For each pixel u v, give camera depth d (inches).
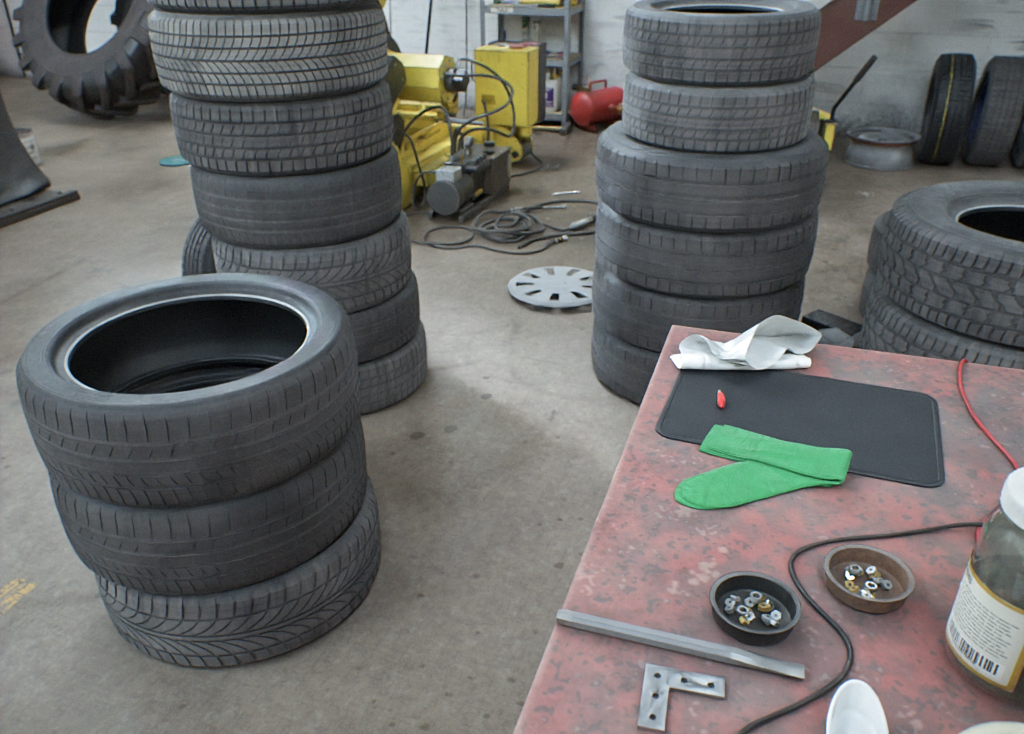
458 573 80.24
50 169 206.92
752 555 31.01
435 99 174.74
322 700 67.55
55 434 59.38
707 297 95.73
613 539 31.87
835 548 30.07
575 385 111.36
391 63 163.96
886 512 33.11
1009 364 79.36
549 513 88.01
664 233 93.55
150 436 57.57
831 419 38.94
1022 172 195.96
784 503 33.67
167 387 79.05
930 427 38.27
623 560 30.85
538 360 117.58
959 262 79.14
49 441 60.48
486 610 75.99
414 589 78.42
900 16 209.90
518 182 193.10
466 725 65.35
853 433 37.90
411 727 65.25
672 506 33.58
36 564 81.96
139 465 58.61
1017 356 79.21
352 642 72.85
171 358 80.13
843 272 144.30
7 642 73.25
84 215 175.48
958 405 40.06
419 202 180.83
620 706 25.24
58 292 140.25
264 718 66.11
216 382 80.45
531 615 75.40
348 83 86.11
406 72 173.14
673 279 95.08
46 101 280.67
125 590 67.77
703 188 88.46
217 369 80.90
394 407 106.95
